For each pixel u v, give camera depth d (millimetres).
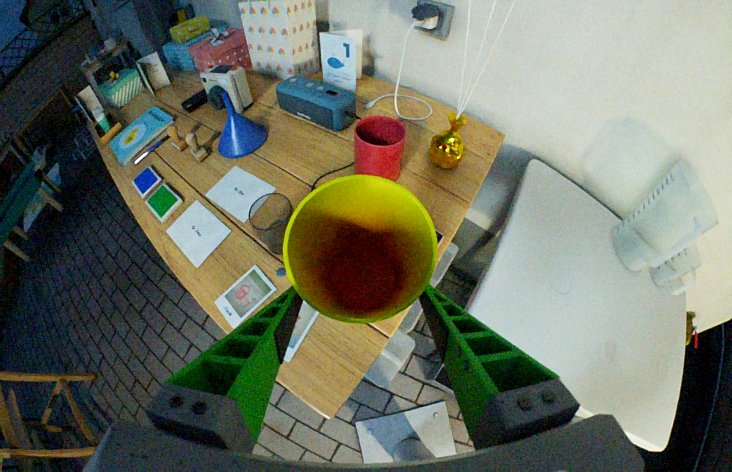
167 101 620
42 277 995
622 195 452
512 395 55
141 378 853
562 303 374
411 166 476
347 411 895
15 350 643
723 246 246
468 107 589
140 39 1234
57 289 983
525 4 311
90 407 697
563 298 378
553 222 456
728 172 173
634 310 361
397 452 761
